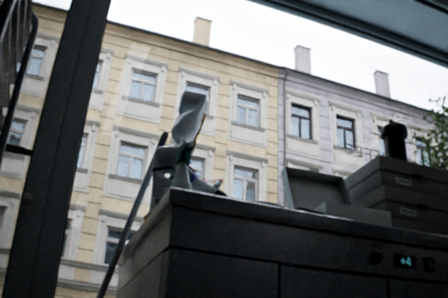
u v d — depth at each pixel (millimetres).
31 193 1956
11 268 1810
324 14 3011
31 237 1886
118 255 1625
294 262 1212
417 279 1324
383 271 1291
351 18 3082
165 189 1619
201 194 1186
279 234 1230
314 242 1255
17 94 1619
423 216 1645
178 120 1863
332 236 1281
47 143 2065
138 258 1433
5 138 1544
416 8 2950
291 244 1230
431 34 3147
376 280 1270
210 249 1152
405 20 3055
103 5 2467
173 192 1163
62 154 2080
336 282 1227
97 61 2347
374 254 1295
